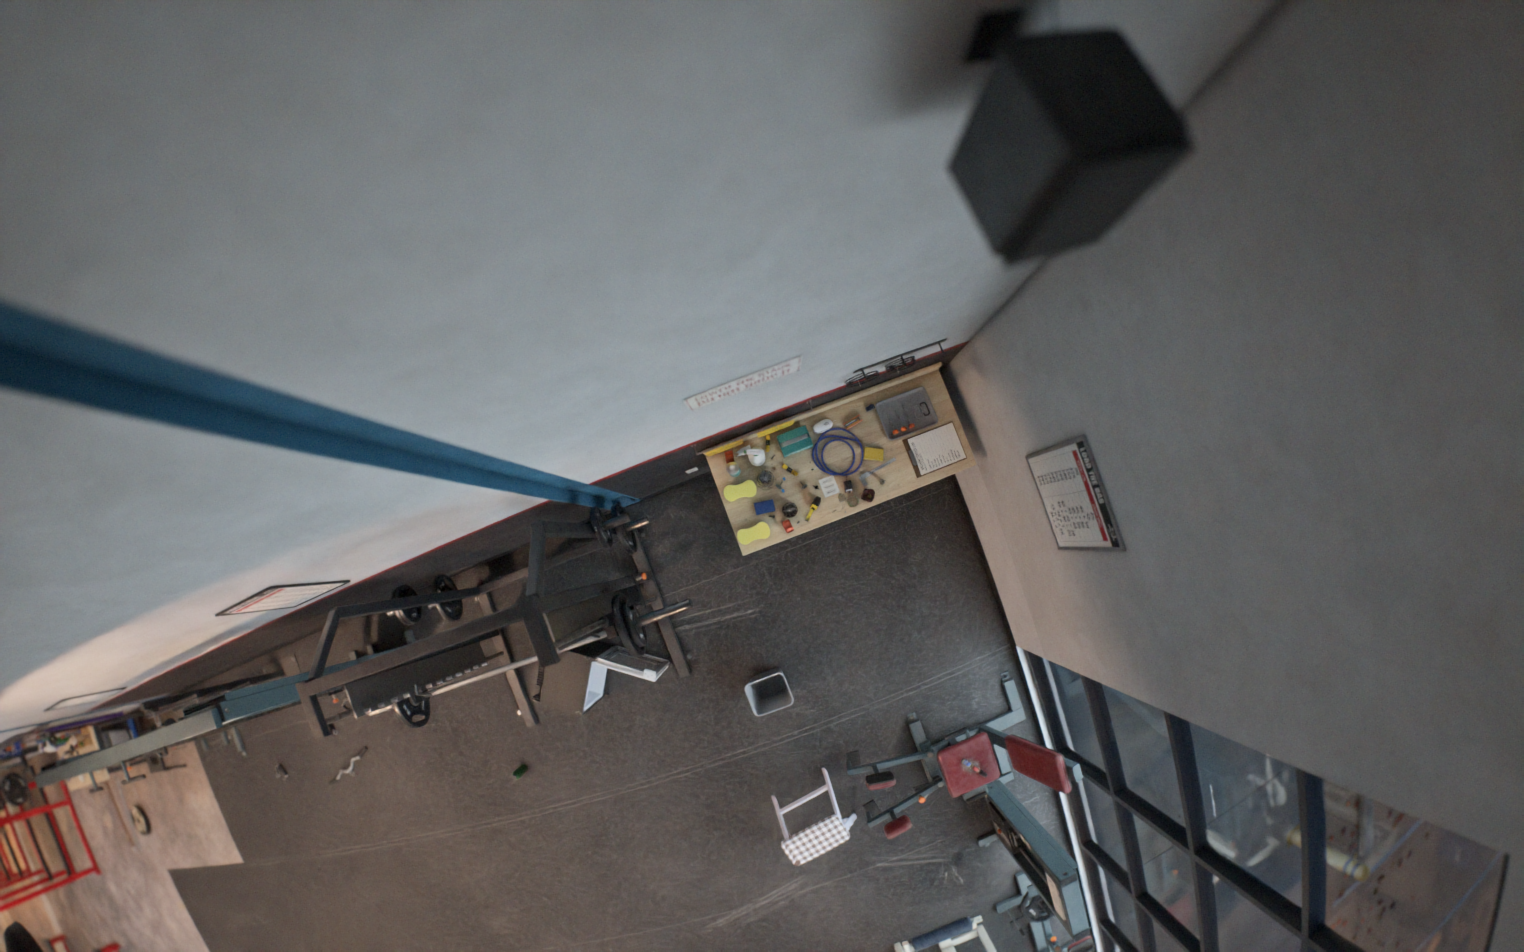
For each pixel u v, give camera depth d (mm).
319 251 684
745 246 1251
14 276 329
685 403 2299
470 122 612
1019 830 3312
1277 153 894
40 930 4048
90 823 4212
